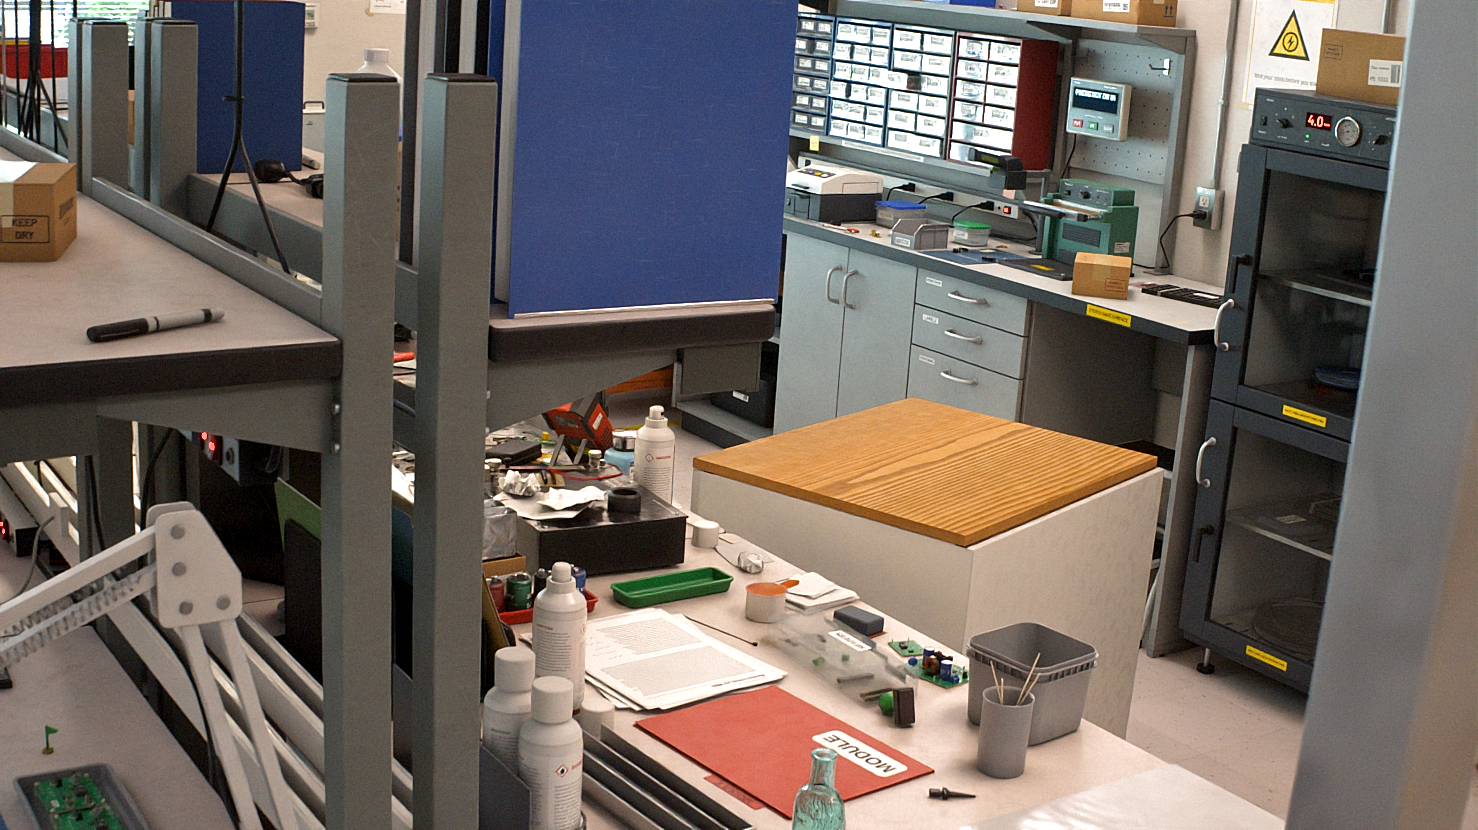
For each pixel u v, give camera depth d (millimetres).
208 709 1279
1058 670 2166
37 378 1327
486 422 1596
